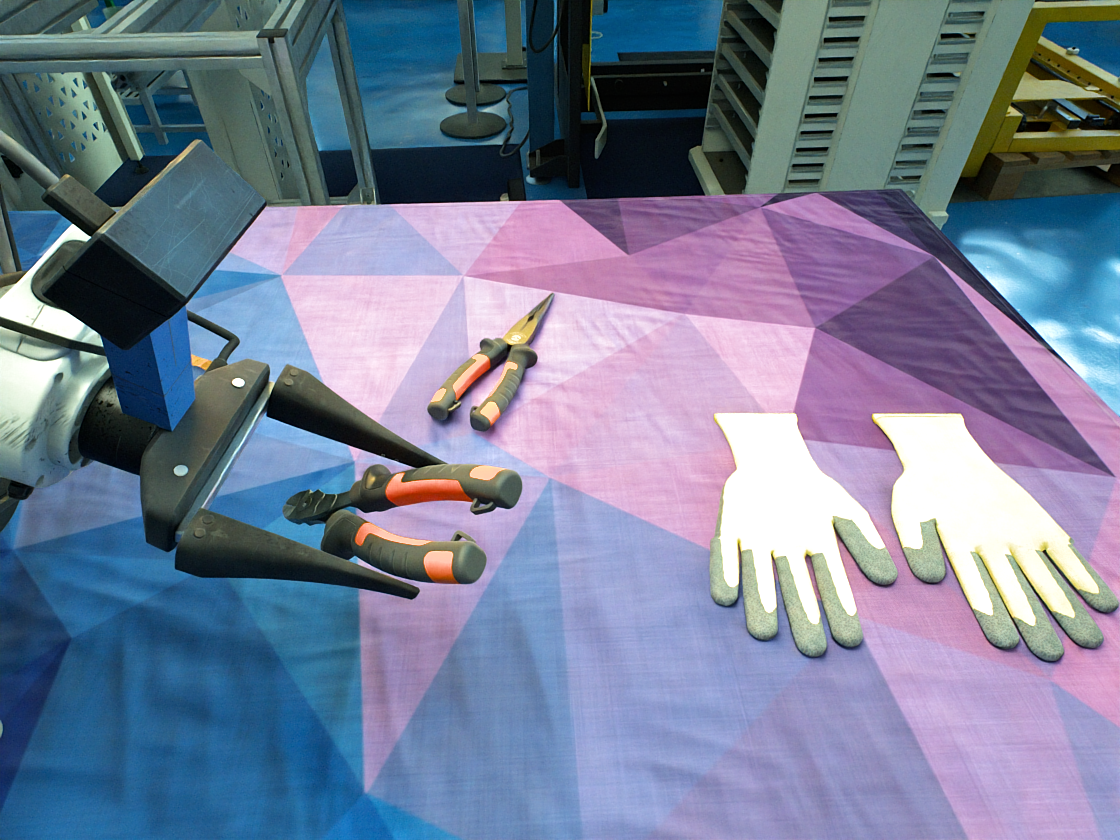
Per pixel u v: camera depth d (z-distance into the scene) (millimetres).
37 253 880
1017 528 542
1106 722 445
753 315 773
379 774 423
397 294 810
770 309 782
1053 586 505
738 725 443
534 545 546
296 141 1286
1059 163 2506
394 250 884
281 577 336
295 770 426
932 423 630
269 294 811
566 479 597
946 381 688
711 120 2369
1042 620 486
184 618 502
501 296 805
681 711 450
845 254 867
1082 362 1882
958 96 1844
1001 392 675
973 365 706
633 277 833
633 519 564
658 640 486
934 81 1817
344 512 403
